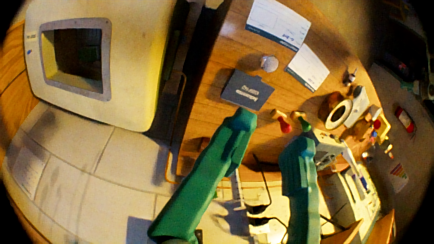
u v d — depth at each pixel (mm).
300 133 411
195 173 63
